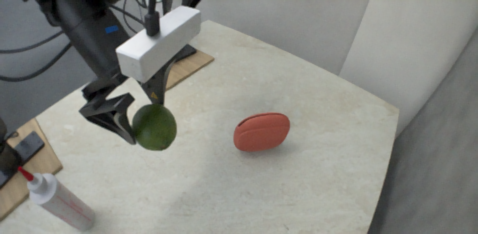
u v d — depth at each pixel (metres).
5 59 2.007
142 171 0.442
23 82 1.741
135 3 1.923
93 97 0.250
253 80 0.670
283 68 0.726
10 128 1.363
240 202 0.418
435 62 0.594
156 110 0.286
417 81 0.670
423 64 0.626
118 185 0.414
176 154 0.479
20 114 1.472
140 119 0.276
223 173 0.458
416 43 0.606
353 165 0.491
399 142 0.781
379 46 0.697
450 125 0.443
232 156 0.488
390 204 0.568
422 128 0.619
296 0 1.073
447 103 0.507
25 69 1.883
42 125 0.489
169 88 0.612
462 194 0.284
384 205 0.605
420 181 0.468
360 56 0.764
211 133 0.525
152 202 0.400
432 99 0.634
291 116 0.582
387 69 0.723
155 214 0.385
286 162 0.487
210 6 1.434
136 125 0.276
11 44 2.252
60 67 1.925
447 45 0.539
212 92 0.620
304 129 0.556
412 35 0.601
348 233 0.383
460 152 0.351
